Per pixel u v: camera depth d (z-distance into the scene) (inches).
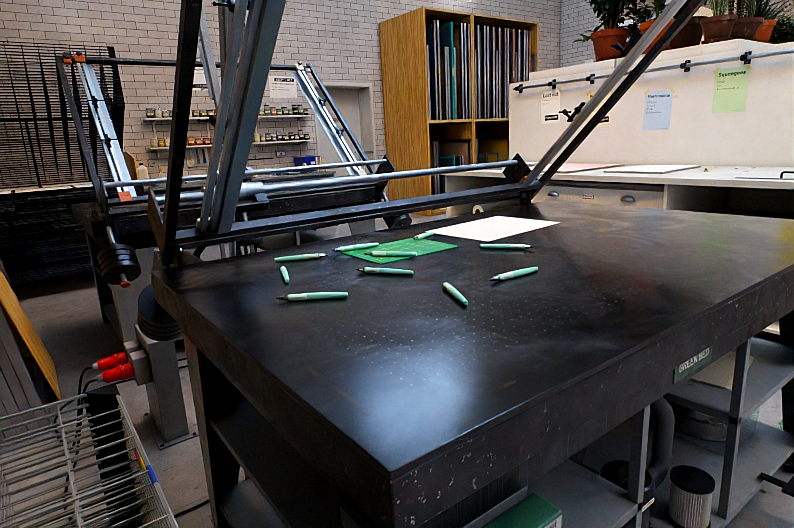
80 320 150.91
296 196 130.50
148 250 112.57
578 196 143.59
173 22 248.33
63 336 138.39
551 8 406.91
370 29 313.21
